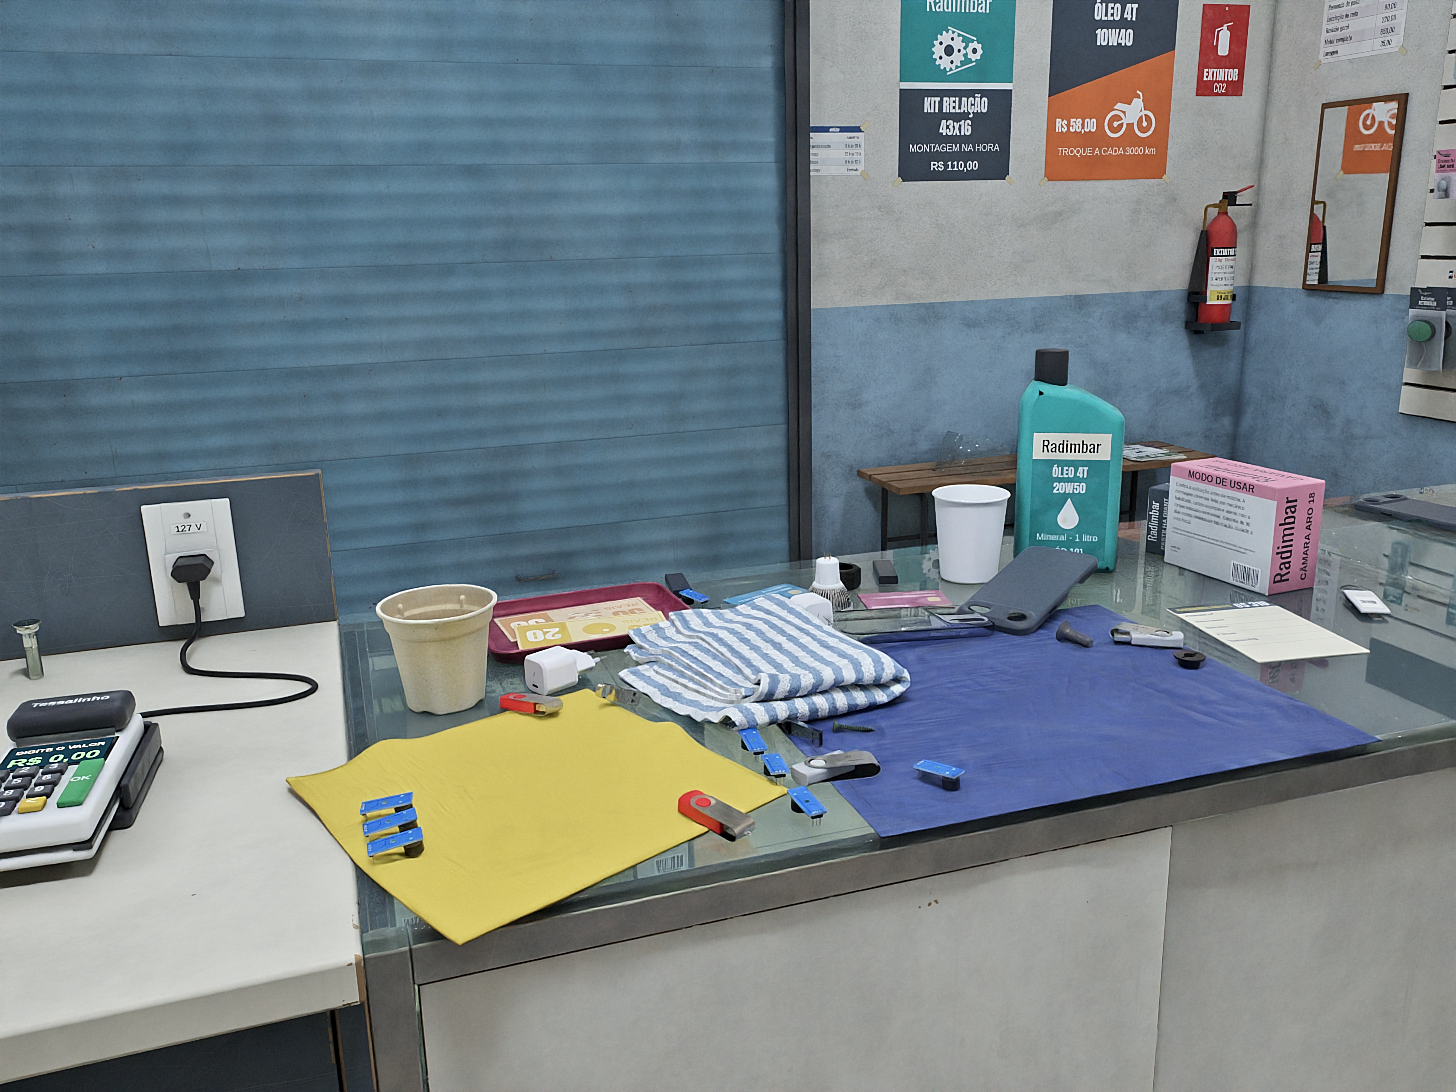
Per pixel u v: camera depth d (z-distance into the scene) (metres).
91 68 3.203
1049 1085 0.859
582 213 3.689
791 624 1.055
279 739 0.921
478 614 0.939
